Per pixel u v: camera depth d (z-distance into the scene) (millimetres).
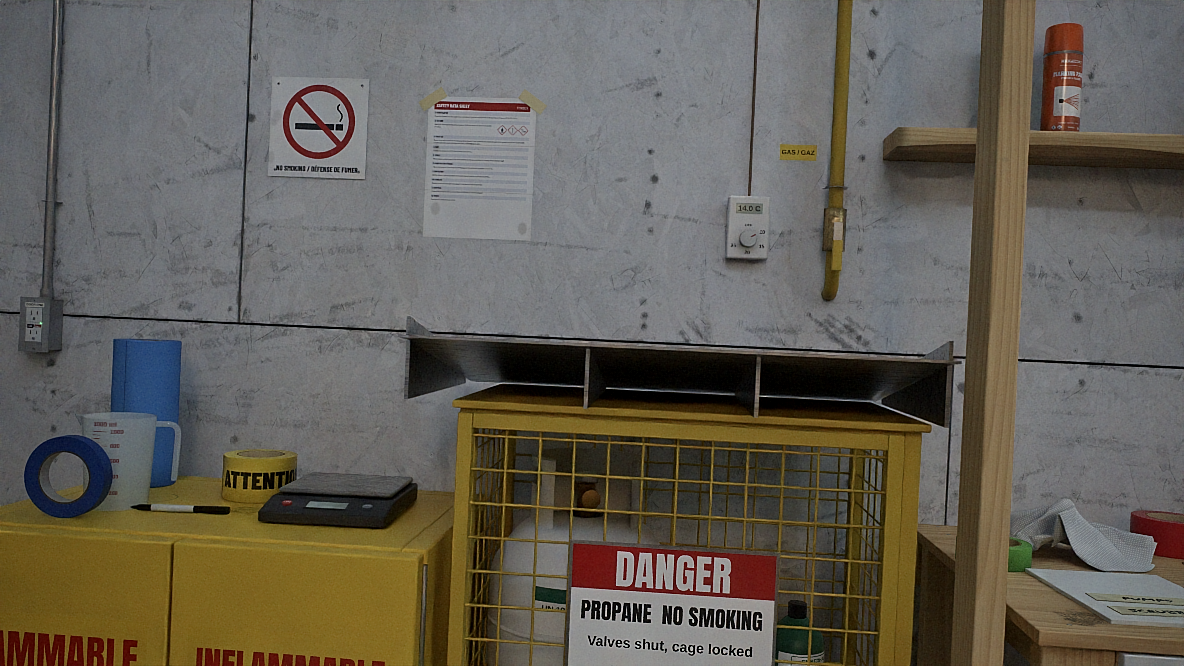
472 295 1905
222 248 1946
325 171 1925
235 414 1947
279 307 1937
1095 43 1806
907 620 1374
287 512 1487
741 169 1861
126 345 1721
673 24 1870
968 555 1220
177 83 1952
